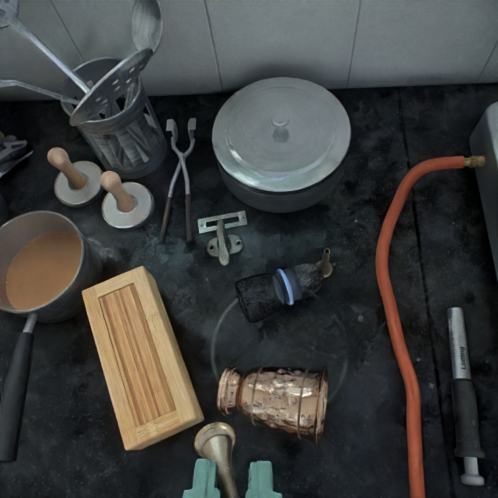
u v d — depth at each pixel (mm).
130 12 597
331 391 540
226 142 614
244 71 689
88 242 599
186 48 650
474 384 514
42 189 685
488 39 627
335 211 634
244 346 569
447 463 502
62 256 612
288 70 686
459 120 678
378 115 693
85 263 561
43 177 694
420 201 630
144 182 676
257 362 560
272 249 618
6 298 590
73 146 713
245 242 625
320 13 593
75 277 541
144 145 662
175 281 610
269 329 575
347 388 540
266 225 633
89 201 664
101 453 532
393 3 578
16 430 461
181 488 511
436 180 641
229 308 590
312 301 585
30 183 691
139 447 485
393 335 547
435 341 554
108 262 629
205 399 547
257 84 651
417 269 592
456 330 539
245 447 523
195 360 566
